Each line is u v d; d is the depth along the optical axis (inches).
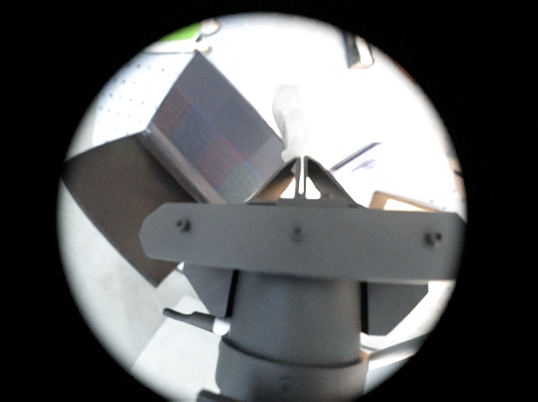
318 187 4.51
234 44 14.61
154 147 19.13
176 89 16.56
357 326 2.36
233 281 3.26
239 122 16.74
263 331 2.21
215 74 15.38
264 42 14.12
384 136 15.19
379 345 25.58
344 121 15.49
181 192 18.97
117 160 15.83
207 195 20.35
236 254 2.03
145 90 17.83
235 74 15.72
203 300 3.09
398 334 23.94
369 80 13.67
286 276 2.41
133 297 98.98
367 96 14.24
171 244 2.25
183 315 3.63
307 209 2.12
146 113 18.88
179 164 19.62
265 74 15.26
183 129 18.17
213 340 70.84
